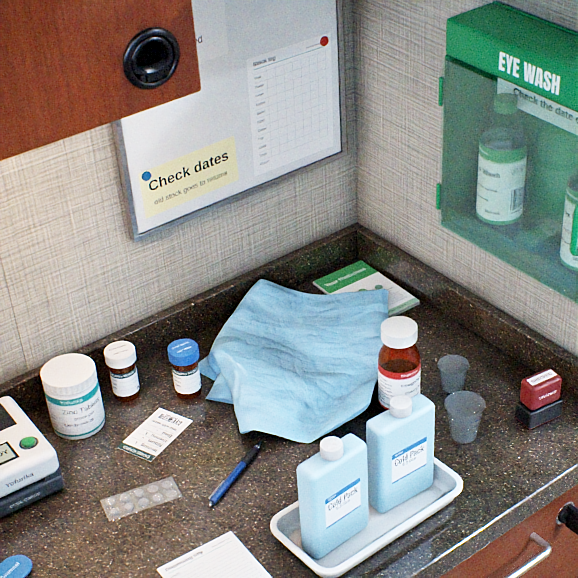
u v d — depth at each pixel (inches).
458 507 60.54
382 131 72.42
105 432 65.66
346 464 55.45
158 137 64.47
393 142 72.01
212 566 57.62
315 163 72.88
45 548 58.87
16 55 43.32
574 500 66.02
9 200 60.84
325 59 69.61
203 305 72.01
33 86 44.34
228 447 64.48
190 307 71.39
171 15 46.80
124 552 58.55
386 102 70.92
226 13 63.59
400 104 69.95
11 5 42.30
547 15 58.02
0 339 64.48
